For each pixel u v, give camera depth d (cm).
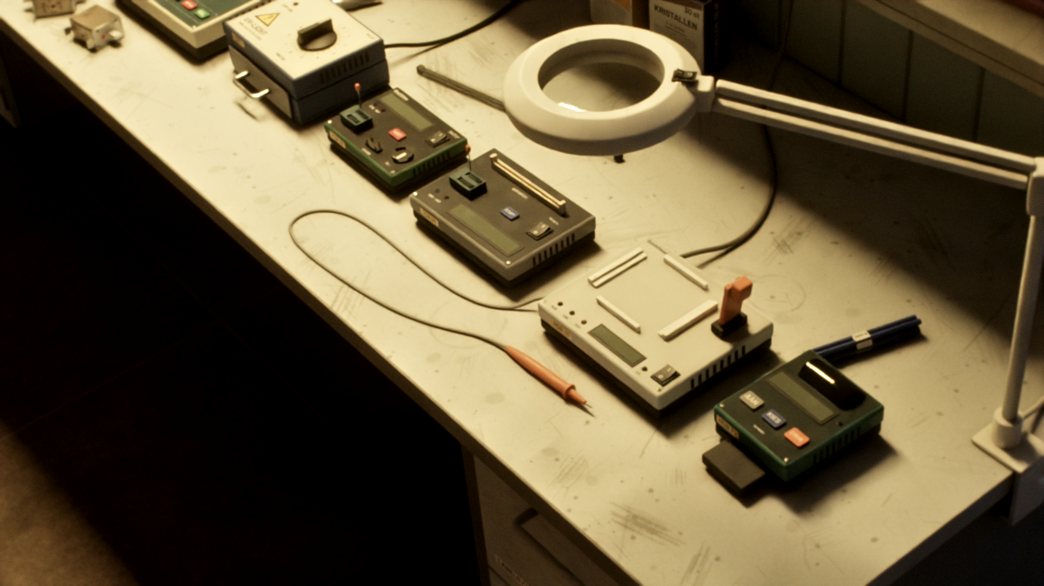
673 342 164.6
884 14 156.1
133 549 256.7
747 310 167.2
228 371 283.7
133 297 299.3
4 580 254.1
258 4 214.6
